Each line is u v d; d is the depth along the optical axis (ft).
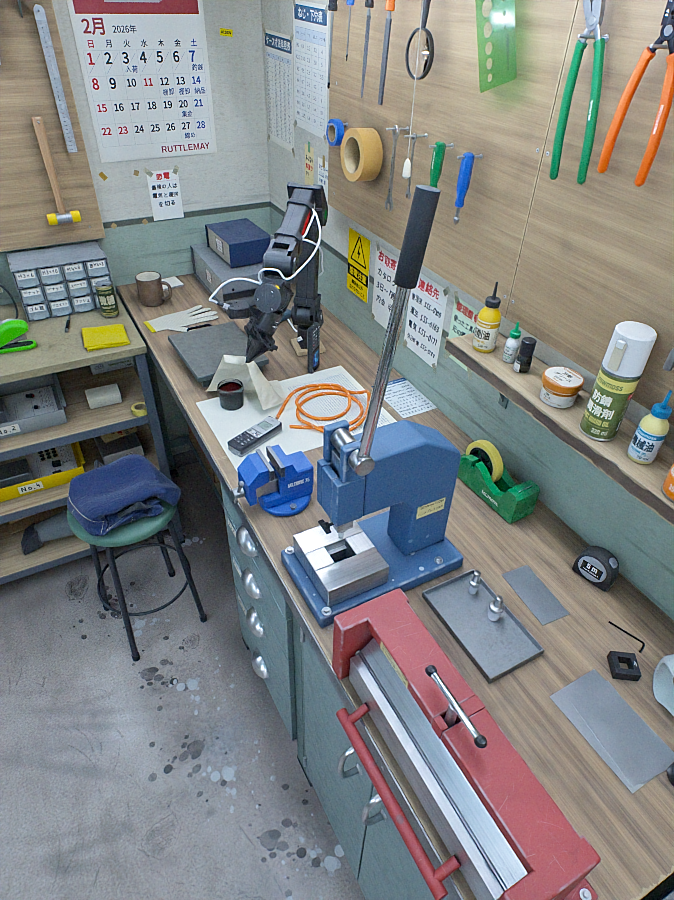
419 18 3.731
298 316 5.292
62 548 6.741
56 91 5.190
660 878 2.427
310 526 3.874
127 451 6.581
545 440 3.930
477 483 4.098
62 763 5.362
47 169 5.465
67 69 5.218
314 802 5.181
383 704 2.704
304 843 4.938
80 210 5.915
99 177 5.895
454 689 2.510
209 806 5.129
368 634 2.856
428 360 4.883
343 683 3.039
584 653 3.218
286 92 5.741
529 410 3.388
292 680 4.556
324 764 4.255
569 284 3.287
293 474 3.805
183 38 5.550
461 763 2.292
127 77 5.519
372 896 4.096
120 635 6.386
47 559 6.612
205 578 7.008
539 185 3.275
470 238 3.897
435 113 3.851
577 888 2.359
